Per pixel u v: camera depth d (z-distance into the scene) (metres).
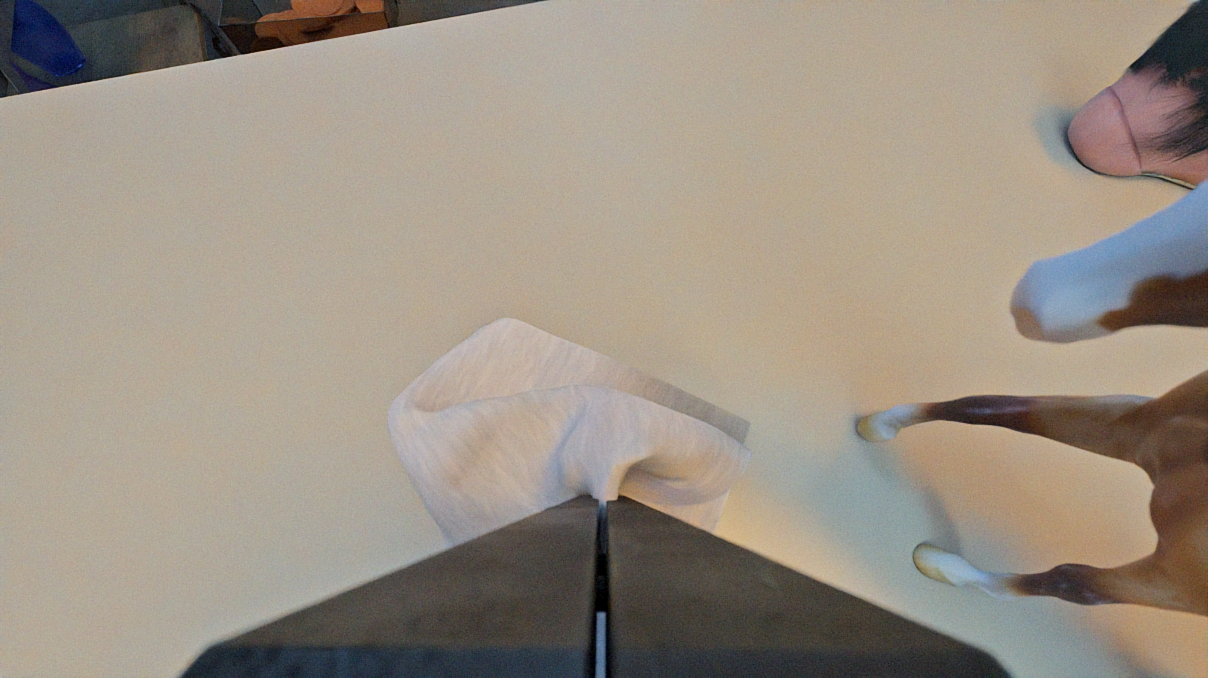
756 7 0.259
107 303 0.172
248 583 0.138
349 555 0.142
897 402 0.170
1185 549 0.073
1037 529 0.154
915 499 0.156
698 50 0.243
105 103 0.211
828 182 0.210
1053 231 0.204
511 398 0.146
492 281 0.183
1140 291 0.052
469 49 0.235
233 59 0.226
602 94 0.227
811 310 0.183
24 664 0.128
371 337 0.171
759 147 0.217
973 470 0.161
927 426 0.166
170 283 0.176
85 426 0.154
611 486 0.106
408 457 0.136
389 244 0.187
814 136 0.221
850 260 0.194
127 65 1.039
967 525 0.154
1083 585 0.102
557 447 0.143
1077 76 0.247
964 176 0.215
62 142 0.201
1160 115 0.190
